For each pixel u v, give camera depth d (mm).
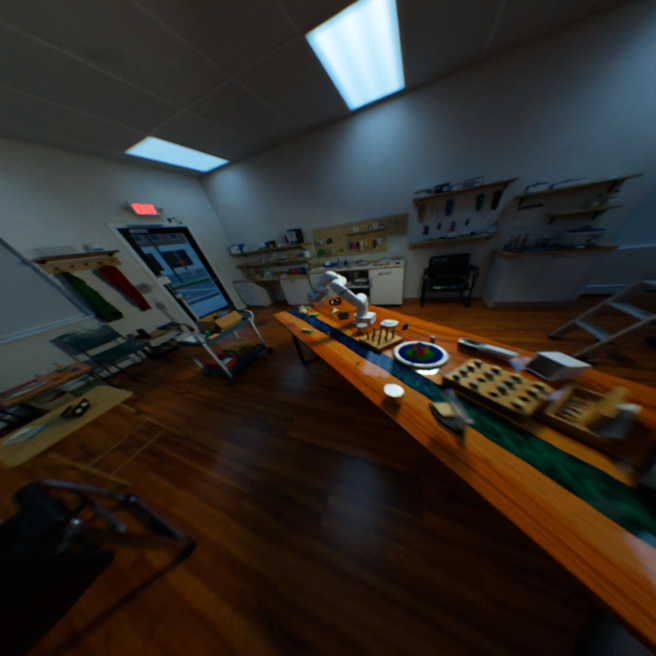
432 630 644
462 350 968
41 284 2062
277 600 743
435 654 608
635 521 394
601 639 577
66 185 2105
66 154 2089
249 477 1156
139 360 2735
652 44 1478
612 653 572
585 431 531
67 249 2145
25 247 1914
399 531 862
